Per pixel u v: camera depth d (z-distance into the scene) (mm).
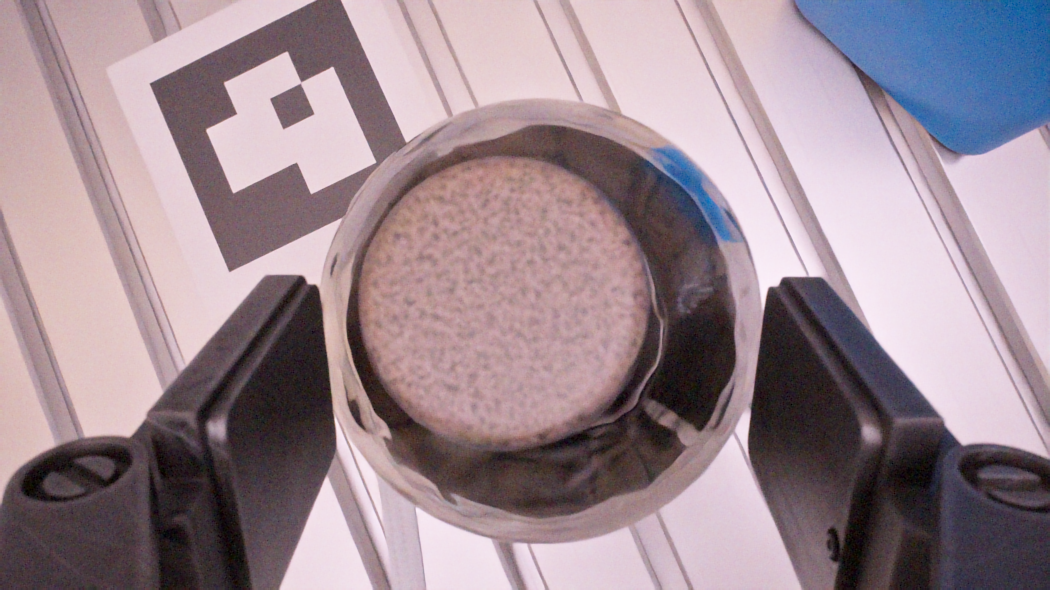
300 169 264
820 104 250
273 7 269
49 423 267
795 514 100
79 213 271
